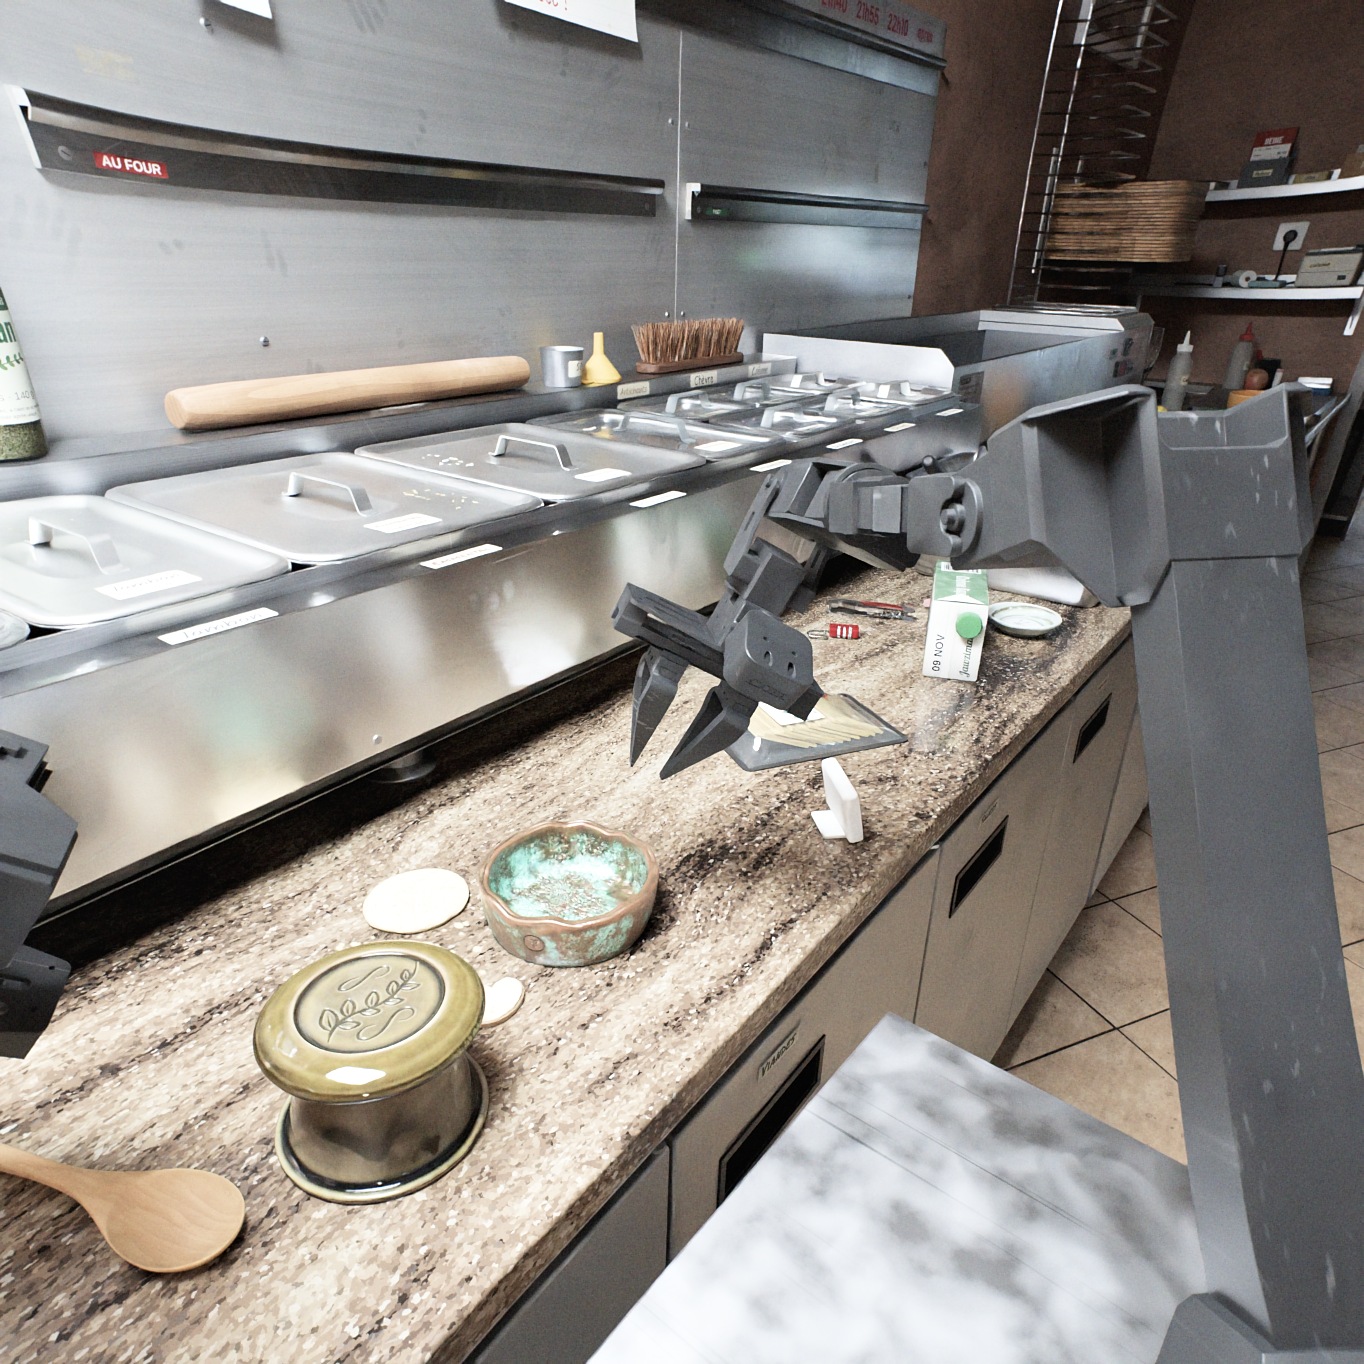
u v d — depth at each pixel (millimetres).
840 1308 460
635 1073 604
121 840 645
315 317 1161
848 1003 899
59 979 472
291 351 1148
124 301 996
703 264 1715
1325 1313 271
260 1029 521
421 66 1188
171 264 1021
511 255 1370
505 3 1260
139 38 963
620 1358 438
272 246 1099
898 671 1179
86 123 920
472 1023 530
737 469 1175
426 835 833
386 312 1235
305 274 1137
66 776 606
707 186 1626
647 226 1576
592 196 1450
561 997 662
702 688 1118
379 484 996
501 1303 494
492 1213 517
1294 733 282
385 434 1169
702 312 1749
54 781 601
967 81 2329
